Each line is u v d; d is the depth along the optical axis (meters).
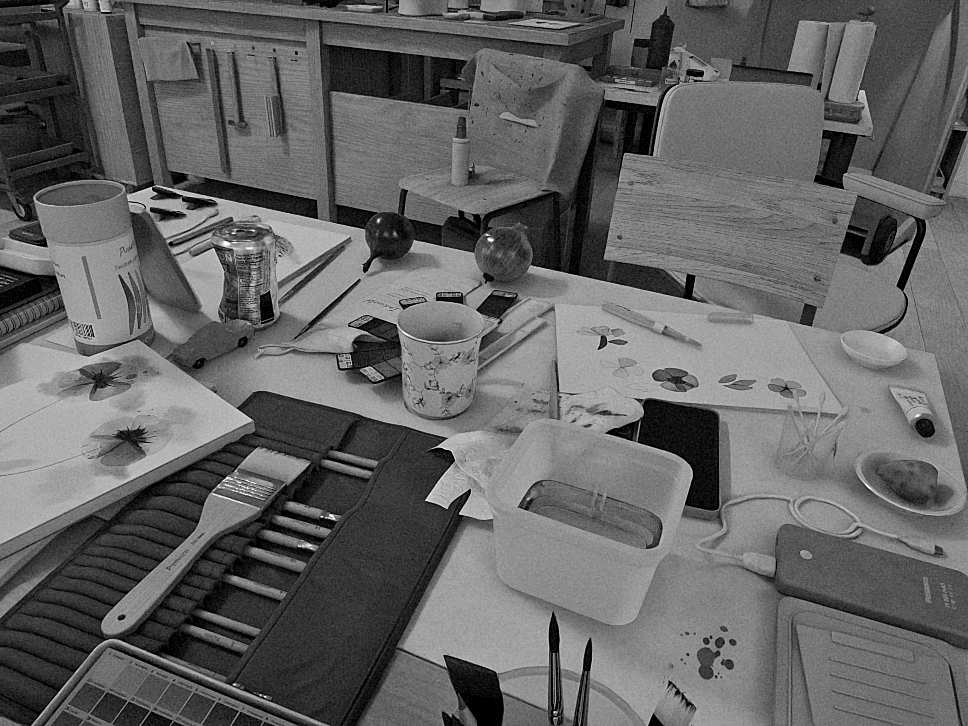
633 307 0.931
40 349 0.750
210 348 0.752
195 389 0.676
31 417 0.625
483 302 0.908
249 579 0.512
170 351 0.775
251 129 3.020
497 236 0.935
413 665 0.459
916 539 0.573
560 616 0.499
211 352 0.755
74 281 0.703
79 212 0.668
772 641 0.488
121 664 0.419
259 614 0.486
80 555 0.518
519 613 0.499
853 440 0.698
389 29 2.549
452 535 0.554
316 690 0.432
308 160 2.974
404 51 2.564
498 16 2.496
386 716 0.428
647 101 2.259
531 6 2.866
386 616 0.480
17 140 3.065
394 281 0.957
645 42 2.715
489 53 2.364
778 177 1.224
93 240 0.685
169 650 0.458
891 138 2.882
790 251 1.241
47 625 0.455
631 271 2.910
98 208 0.676
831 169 2.744
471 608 0.501
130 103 3.201
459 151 2.227
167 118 3.179
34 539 0.516
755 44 3.132
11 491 0.543
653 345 0.835
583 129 2.237
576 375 0.768
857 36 2.171
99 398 0.655
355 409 0.702
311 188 3.033
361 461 0.620
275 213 1.168
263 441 0.631
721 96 1.743
